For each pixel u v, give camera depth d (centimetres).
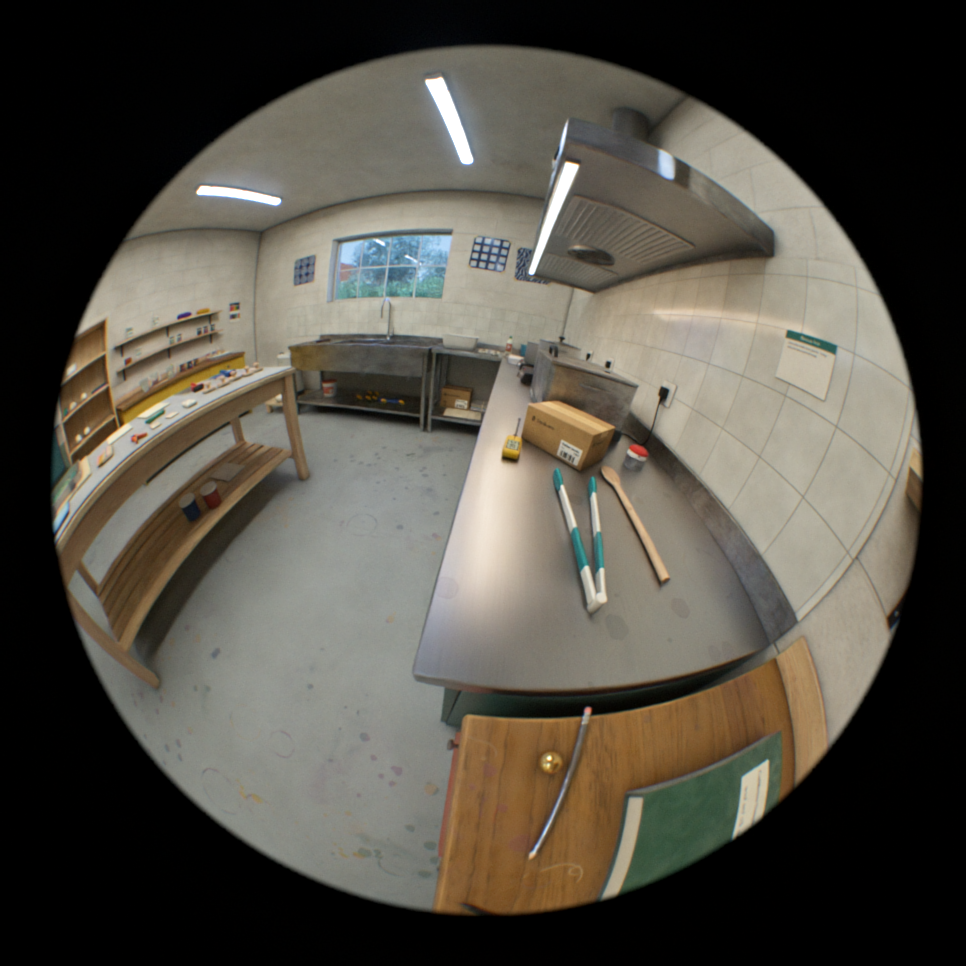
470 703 28.3
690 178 14.8
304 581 108.6
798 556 21.9
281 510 143.6
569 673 22.5
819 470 19.3
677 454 66.8
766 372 31.8
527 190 153.1
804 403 22.2
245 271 182.2
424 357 227.1
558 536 41.0
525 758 14.5
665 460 71.5
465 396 280.5
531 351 164.1
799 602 18.5
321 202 146.7
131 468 34.0
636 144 13.4
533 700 24.2
